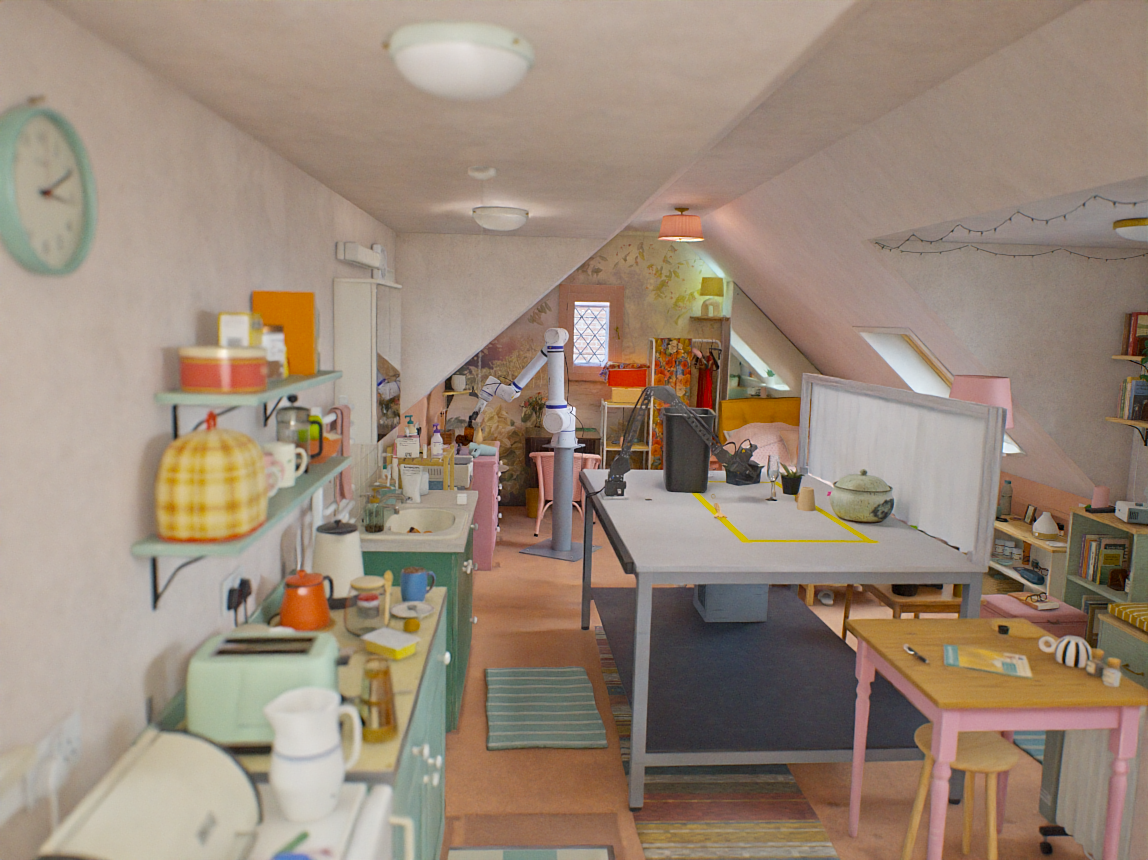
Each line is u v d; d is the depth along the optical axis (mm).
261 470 1745
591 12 1261
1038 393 4567
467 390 7905
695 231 6056
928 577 3076
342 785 1600
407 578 2565
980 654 2637
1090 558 4547
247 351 1725
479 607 5235
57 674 1346
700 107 1801
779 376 7715
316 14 1300
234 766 1447
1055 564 4740
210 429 1695
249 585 2190
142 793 1269
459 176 2779
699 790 3245
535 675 4239
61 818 1365
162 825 1229
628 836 2950
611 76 1590
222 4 1268
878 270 4631
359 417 3289
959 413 3325
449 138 2187
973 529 3227
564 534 6489
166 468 1609
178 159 1774
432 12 1279
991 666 2545
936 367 5835
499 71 1374
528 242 4775
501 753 3489
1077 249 4480
